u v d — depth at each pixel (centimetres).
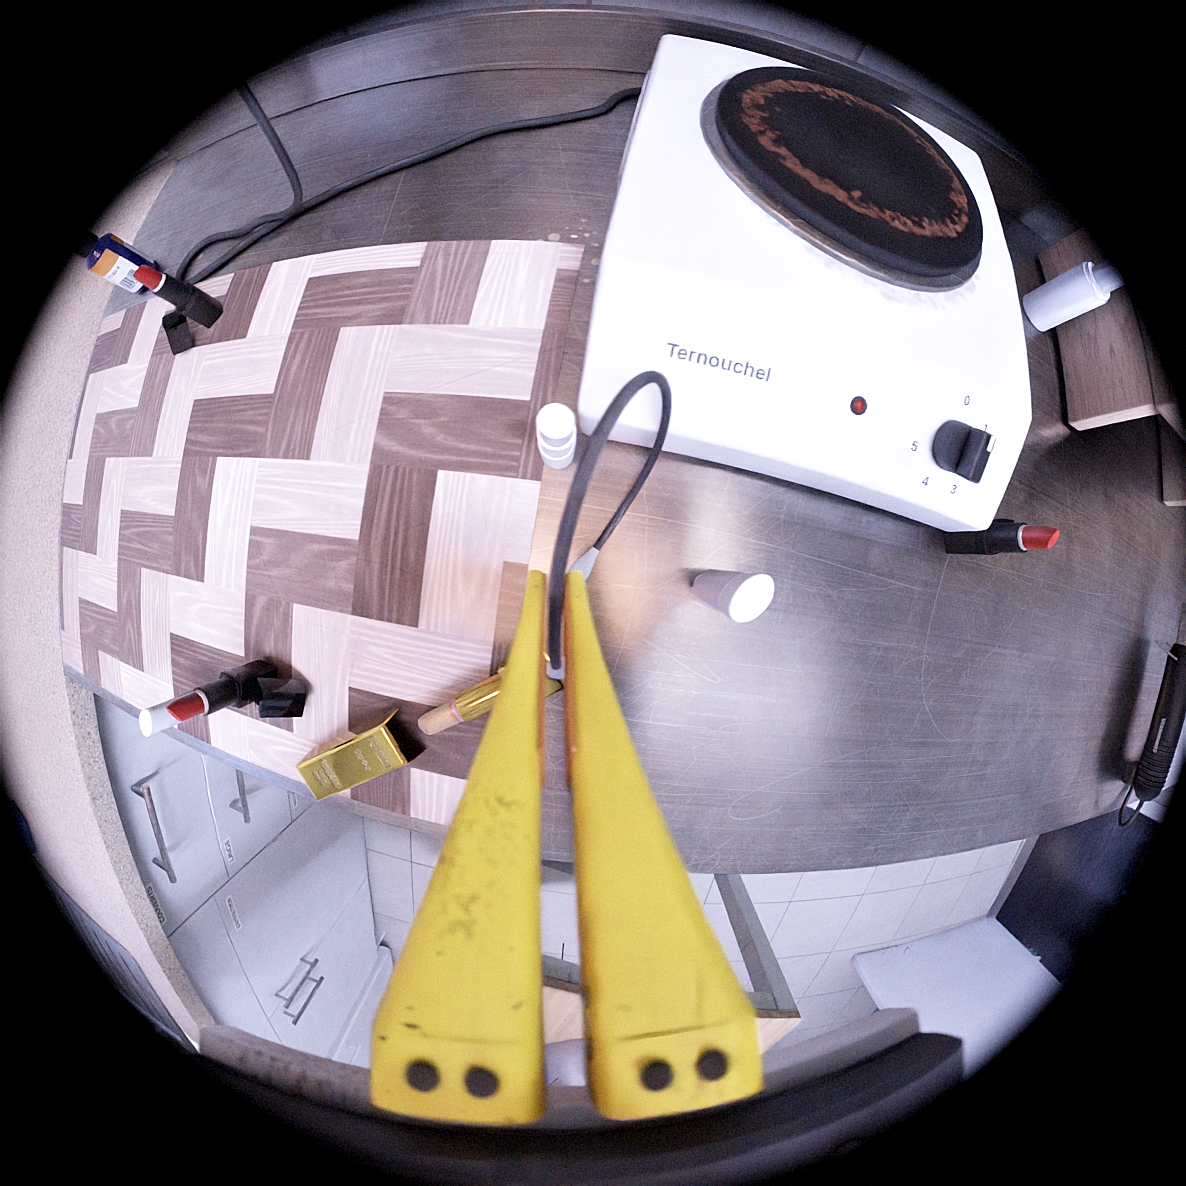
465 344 21.1
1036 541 14.5
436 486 21.8
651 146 13.1
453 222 20.4
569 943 123.2
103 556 22.5
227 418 21.5
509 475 21.7
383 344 21.1
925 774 22.9
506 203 20.2
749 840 23.4
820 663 22.4
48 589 23.1
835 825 23.3
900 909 121.7
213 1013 35.9
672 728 22.8
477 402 21.4
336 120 19.1
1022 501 21.2
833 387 15.3
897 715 22.6
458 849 5.6
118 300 20.5
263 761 23.5
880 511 21.6
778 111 11.6
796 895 120.6
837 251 13.2
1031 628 21.9
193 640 22.8
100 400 21.3
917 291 13.5
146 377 21.2
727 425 16.8
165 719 17.2
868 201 12.0
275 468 21.8
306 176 19.8
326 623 22.5
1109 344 14.2
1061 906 125.0
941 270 12.4
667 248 13.7
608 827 6.1
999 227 12.7
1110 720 22.5
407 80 18.7
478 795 6.3
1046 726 22.6
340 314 20.9
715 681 22.5
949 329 13.6
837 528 21.7
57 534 22.6
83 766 25.2
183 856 41.3
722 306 14.4
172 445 21.7
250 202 19.9
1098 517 21.0
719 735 22.8
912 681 22.4
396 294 20.8
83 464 21.8
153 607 22.7
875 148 11.7
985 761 22.8
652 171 13.3
